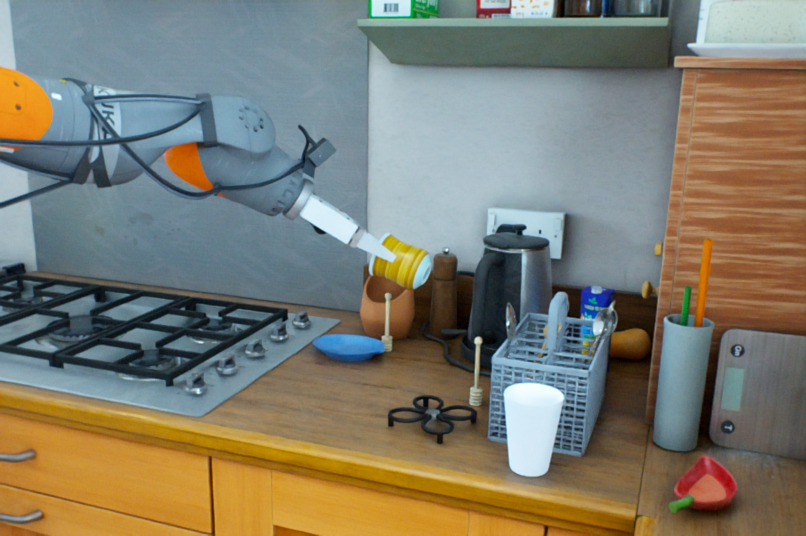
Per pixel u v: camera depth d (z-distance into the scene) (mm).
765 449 1100
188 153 1172
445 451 1092
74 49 1807
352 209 1663
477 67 1506
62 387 1274
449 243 1611
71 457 1275
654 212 1459
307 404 1237
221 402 1232
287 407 1225
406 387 1312
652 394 1175
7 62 1886
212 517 1211
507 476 1027
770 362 1086
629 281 1505
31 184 1945
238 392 1278
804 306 1074
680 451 1103
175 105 1110
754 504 971
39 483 1316
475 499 1015
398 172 1612
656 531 909
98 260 1931
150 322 1680
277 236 1742
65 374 1328
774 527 922
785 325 1088
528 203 1536
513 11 1275
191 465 1192
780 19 1014
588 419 1098
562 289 1534
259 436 1126
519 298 1370
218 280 1823
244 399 1251
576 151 1481
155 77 1751
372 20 1350
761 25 1024
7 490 1347
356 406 1234
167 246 1850
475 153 1548
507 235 1413
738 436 1110
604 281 1521
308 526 1144
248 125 1151
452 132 1554
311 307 1746
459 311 1619
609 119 1447
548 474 1035
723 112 1050
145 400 1230
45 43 1830
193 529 1231
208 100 1115
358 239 1277
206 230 1802
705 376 1085
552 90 1469
